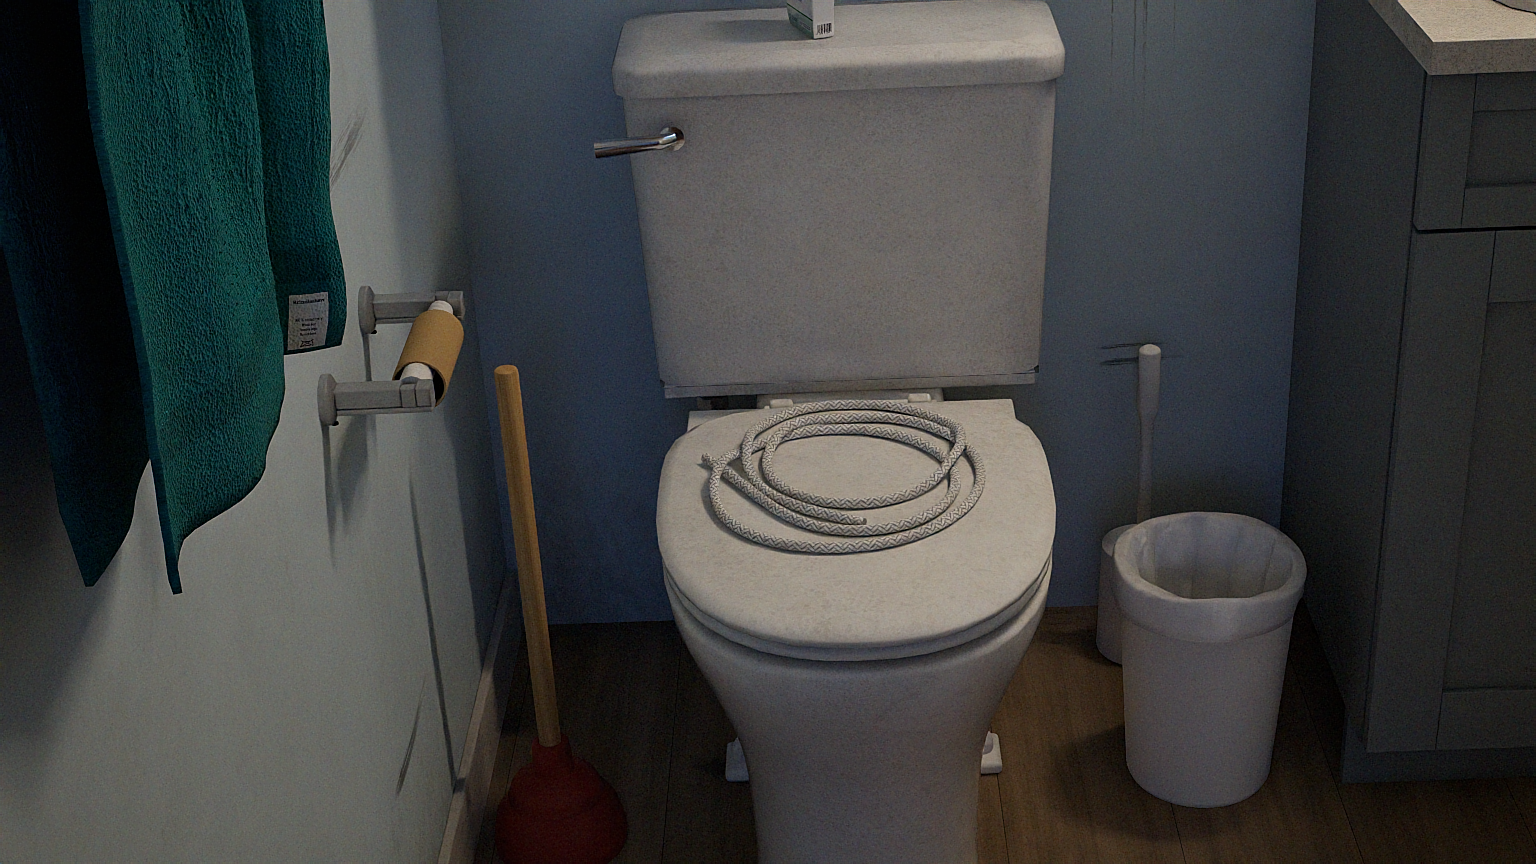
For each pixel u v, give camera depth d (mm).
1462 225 1889
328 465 1710
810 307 2206
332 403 1689
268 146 1209
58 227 999
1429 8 1873
